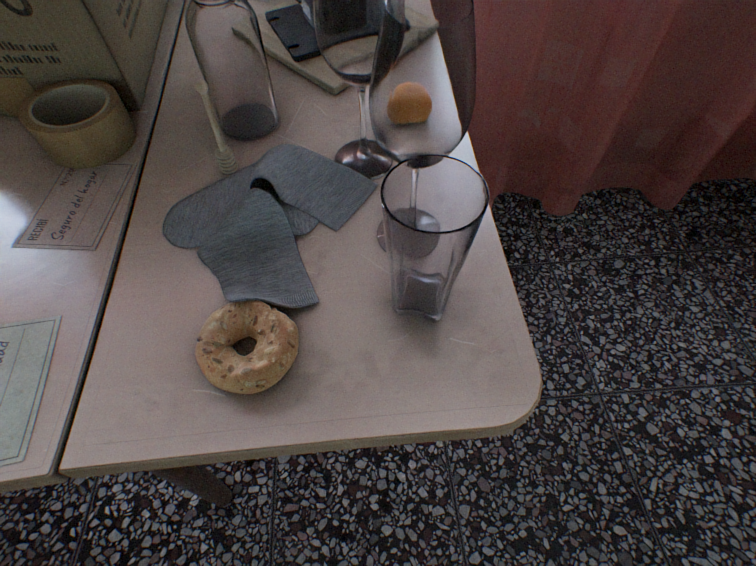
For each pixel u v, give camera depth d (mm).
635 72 1068
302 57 651
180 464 384
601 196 1533
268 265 472
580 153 1251
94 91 573
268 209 472
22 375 412
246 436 380
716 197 1517
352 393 397
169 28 728
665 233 1442
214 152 571
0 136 590
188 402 396
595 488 1048
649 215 1483
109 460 372
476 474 1067
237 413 390
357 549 991
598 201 1521
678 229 1449
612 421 1128
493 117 1122
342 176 539
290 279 462
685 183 1379
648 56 1046
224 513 1035
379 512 1028
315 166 552
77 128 522
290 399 396
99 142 541
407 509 1030
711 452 1088
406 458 1088
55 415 393
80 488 1073
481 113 1120
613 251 1408
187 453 373
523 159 1403
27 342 430
